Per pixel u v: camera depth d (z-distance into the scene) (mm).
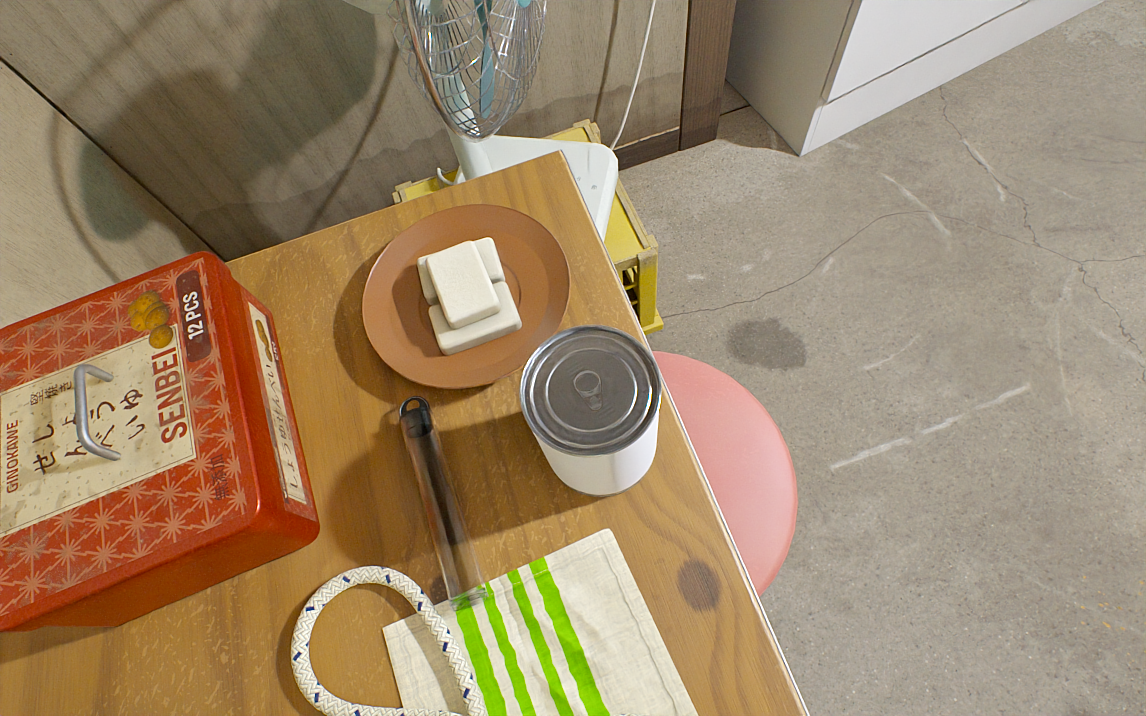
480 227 537
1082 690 826
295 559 453
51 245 720
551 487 452
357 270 550
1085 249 1074
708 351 1083
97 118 845
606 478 394
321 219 1127
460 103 744
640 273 930
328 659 422
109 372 430
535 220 521
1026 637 856
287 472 437
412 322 511
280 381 492
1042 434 960
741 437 611
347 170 1049
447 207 567
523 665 405
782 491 591
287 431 466
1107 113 1179
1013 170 1154
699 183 1228
